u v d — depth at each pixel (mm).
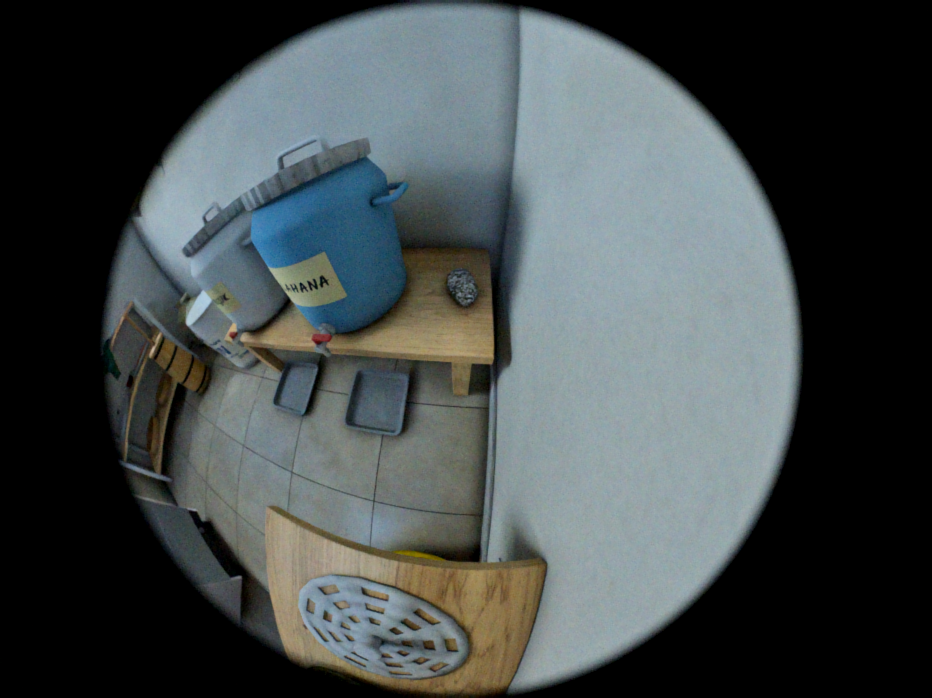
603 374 118
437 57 125
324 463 552
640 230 71
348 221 248
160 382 466
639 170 54
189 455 443
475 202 458
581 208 131
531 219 276
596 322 130
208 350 815
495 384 601
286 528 126
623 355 98
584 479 115
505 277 530
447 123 278
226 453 511
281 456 548
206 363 761
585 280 143
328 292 318
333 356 758
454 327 434
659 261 63
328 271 286
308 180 175
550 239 211
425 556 335
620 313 101
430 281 508
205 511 312
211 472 441
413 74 163
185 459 419
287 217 192
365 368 700
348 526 449
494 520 376
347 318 384
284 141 242
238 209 245
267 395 670
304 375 712
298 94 135
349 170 211
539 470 205
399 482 534
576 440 141
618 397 99
